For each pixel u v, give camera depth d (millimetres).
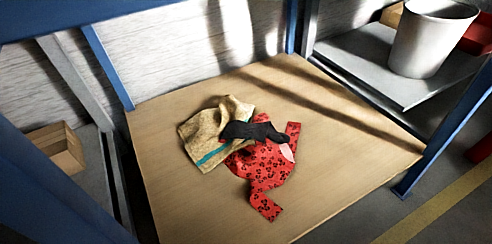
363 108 834
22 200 137
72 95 824
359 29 1251
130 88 908
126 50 820
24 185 132
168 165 715
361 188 629
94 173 722
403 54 912
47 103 801
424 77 935
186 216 604
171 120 847
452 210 783
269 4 975
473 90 522
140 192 893
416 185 850
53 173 156
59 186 157
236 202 622
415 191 835
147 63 882
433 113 1084
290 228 570
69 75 714
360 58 1065
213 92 942
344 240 739
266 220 586
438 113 1082
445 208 789
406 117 1076
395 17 1201
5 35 95
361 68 1013
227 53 1020
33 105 785
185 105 898
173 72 953
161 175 692
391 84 930
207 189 653
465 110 551
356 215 790
